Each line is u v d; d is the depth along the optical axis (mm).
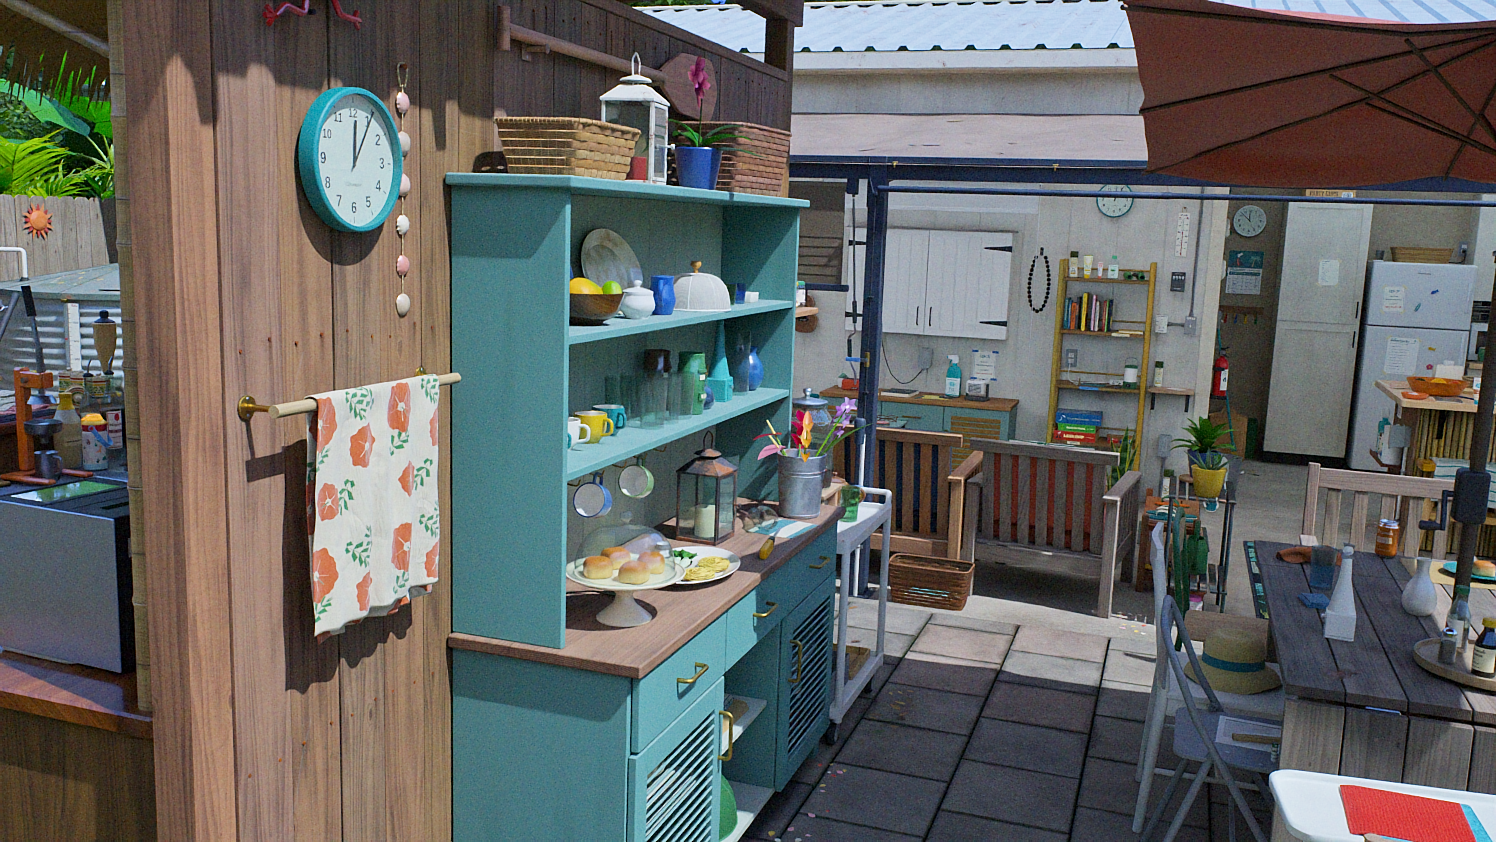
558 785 2684
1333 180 4059
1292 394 9887
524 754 2703
